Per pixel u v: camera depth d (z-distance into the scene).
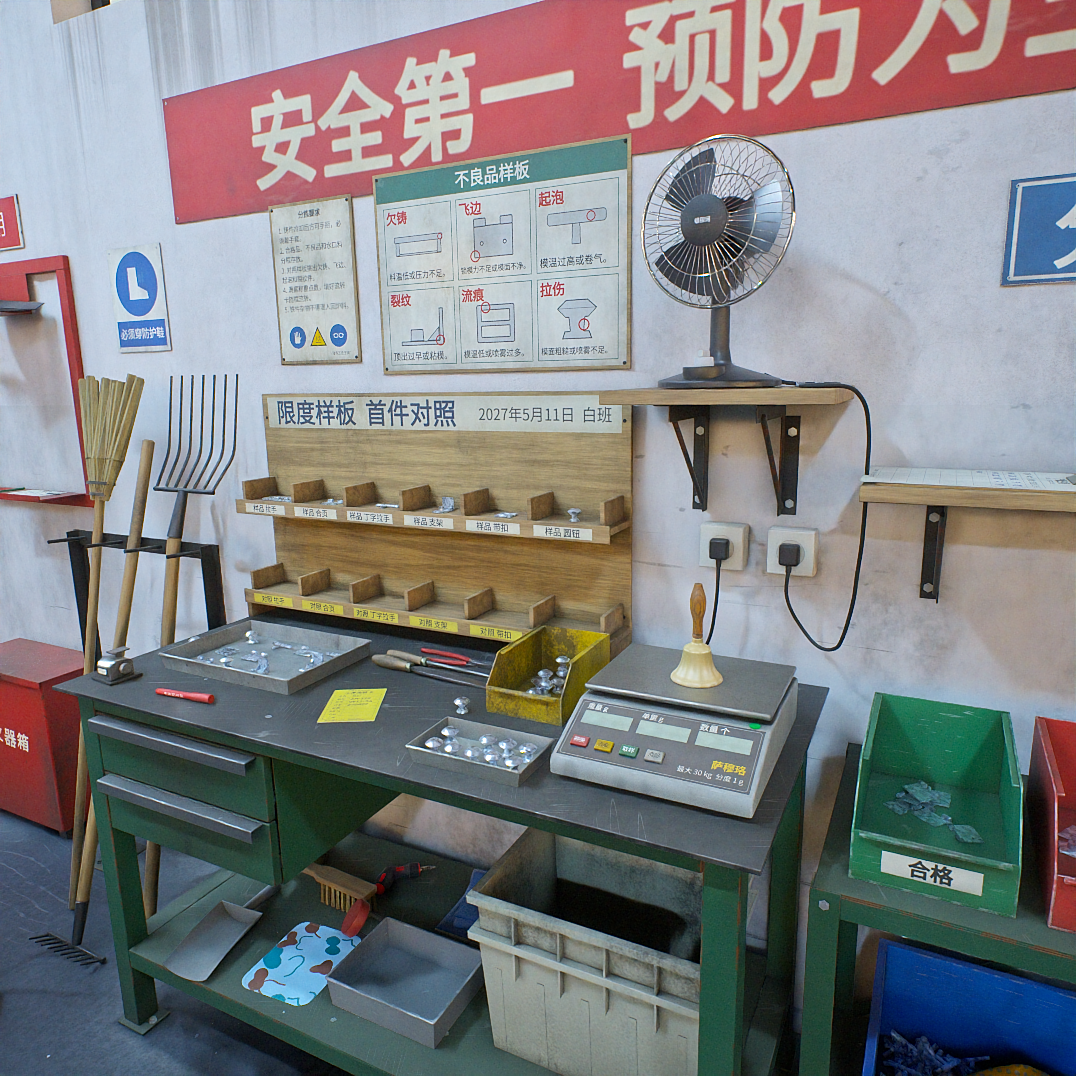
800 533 1.448
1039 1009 1.381
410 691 1.519
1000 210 1.254
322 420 1.930
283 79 1.824
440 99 1.654
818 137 1.351
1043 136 1.212
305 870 1.857
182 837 1.526
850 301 1.377
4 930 2.055
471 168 1.651
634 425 1.600
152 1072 1.623
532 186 1.597
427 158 1.694
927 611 1.415
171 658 1.645
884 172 1.317
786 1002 1.518
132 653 2.506
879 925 1.045
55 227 2.289
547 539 1.707
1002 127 1.233
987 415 1.315
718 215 1.240
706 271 1.321
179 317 2.129
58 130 2.206
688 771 1.098
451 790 1.152
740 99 1.392
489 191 1.642
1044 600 1.329
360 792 1.623
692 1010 1.188
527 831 1.539
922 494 1.147
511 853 1.469
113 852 1.646
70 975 1.894
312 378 1.959
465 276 1.705
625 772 1.121
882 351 1.369
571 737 1.193
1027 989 1.384
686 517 1.587
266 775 1.386
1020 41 1.199
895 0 1.261
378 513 1.758
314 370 1.951
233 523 2.184
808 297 1.406
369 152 1.757
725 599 1.582
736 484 1.528
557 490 1.674
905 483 1.182
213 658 1.688
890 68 1.282
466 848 2.021
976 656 1.392
